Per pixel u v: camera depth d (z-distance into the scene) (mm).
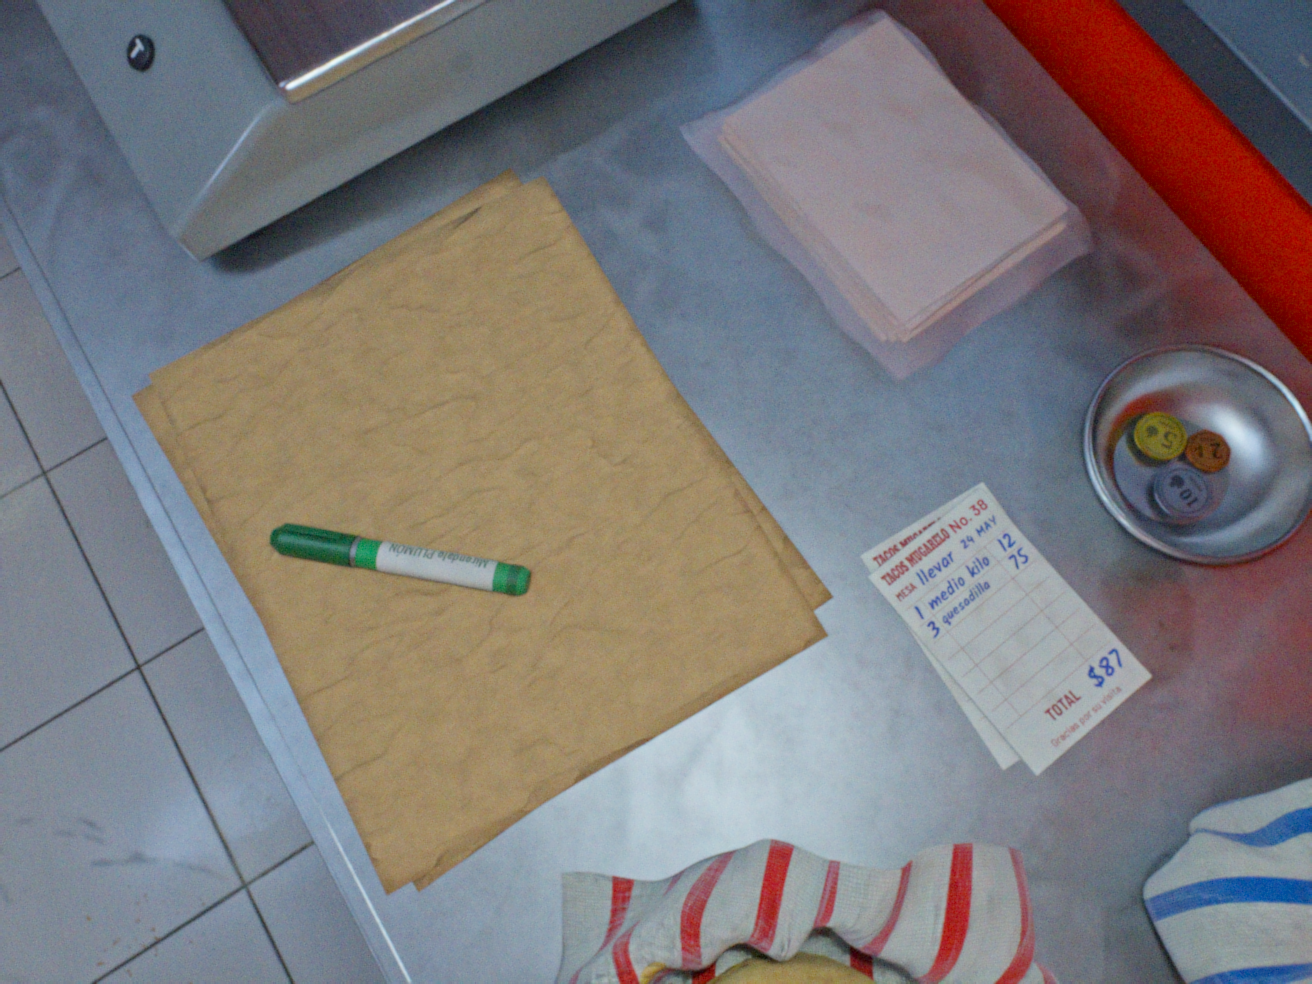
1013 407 510
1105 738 464
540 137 561
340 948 1281
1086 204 542
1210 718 466
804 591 486
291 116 478
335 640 484
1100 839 452
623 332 526
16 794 1343
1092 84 558
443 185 554
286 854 1314
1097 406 482
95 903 1303
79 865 1316
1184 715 466
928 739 466
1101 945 440
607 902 446
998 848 401
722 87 568
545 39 531
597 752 467
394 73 492
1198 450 492
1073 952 439
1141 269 530
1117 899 445
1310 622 477
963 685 470
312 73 453
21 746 1361
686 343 524
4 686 1384
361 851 458
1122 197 542
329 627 485
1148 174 558
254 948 1283
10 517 1449
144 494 508
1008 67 567
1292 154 418
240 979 1273
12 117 573
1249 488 488
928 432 508
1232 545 471
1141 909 444
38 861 1319
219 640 486
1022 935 378
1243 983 372
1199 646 475
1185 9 425
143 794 1339
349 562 482
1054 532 492
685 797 461
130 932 1292
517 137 562
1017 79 565
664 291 533
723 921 377
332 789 466
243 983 1272
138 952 1286
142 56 502
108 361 529
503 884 453
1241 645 475
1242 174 502
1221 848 396
